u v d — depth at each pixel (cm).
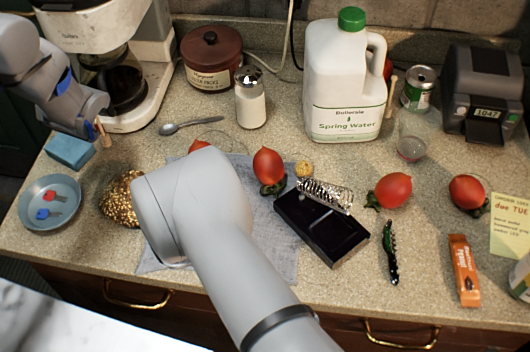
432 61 104.7
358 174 86.3
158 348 65.4
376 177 85.5
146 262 76.5
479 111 84.0
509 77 83.4
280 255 76.2
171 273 75.3
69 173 90.5
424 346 74.7
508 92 83.7
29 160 187.1
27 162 188.7
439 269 72.5
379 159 88.3
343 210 70.1
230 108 99.8
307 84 85.3
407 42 102.3
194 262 27.2
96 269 77.1
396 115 95.5
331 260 72.5
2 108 163.6
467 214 78.8
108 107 87.3
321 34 81.8
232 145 92.9
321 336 20.4
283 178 86.7
